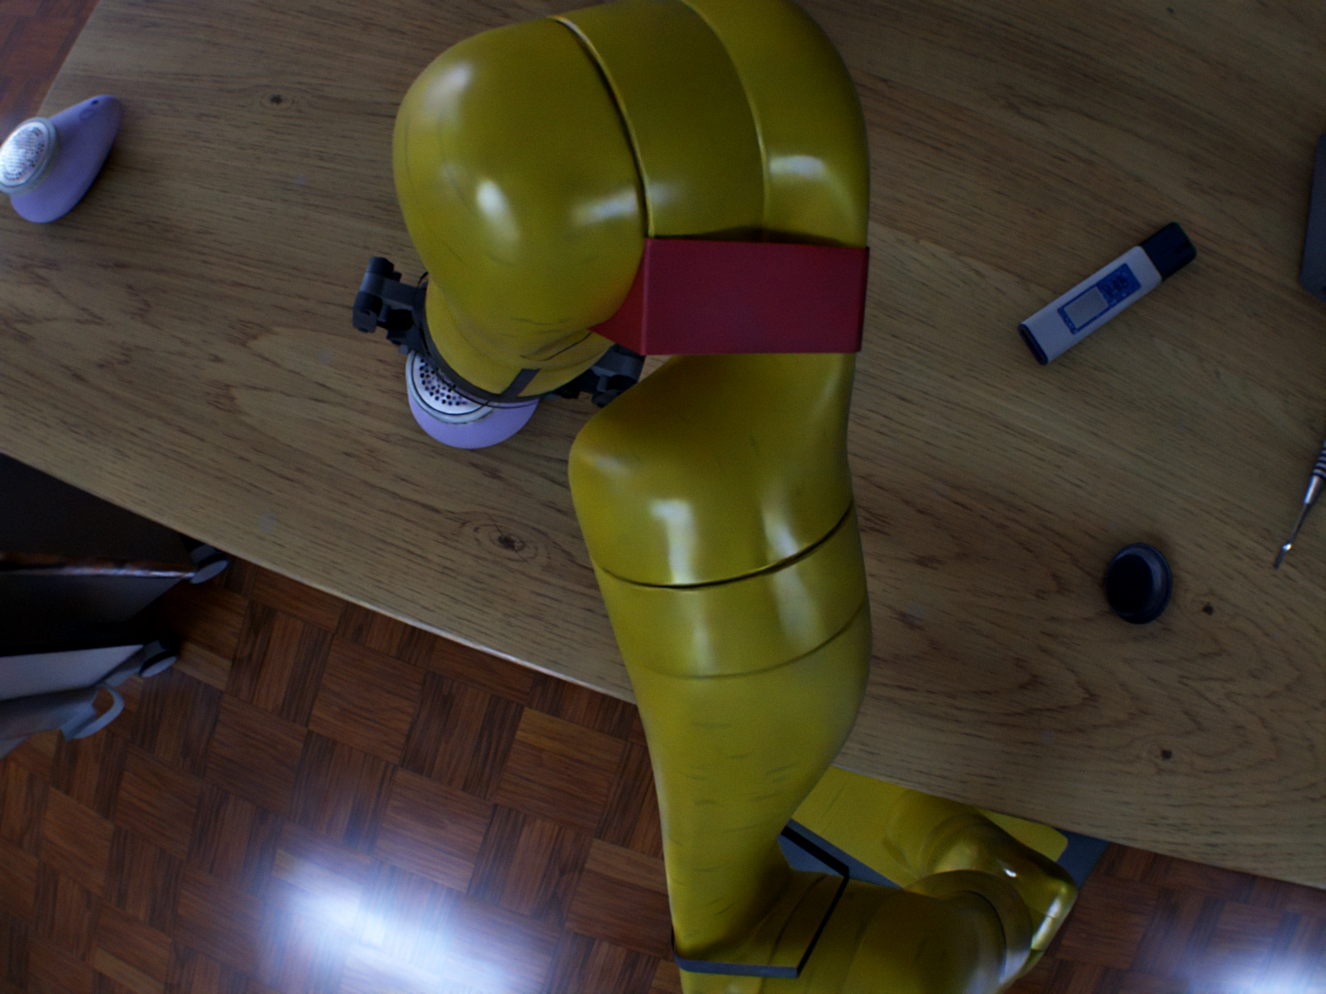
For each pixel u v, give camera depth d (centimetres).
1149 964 123.0
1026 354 53.1
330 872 125.1
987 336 53.2
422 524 52.6
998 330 53.3
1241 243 53.7
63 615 100.0
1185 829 50.9
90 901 124.5
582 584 52.3
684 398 21.0
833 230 18.3
